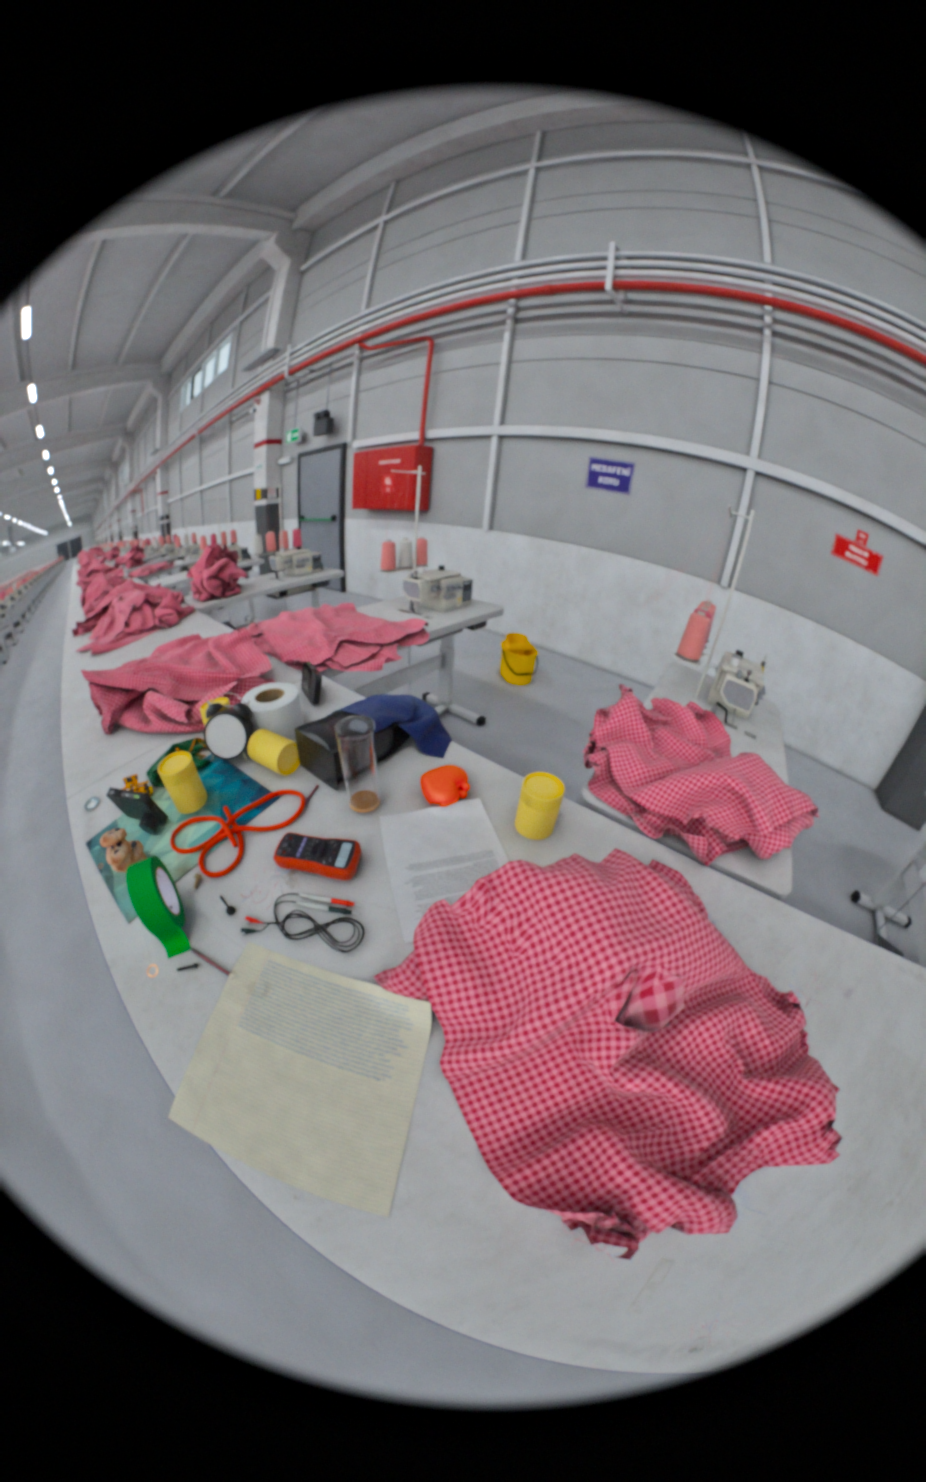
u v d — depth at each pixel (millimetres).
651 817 786
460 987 431
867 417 1217
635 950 390
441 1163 282
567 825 781
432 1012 453
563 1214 188
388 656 1362
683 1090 305
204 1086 285
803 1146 185
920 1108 183
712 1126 266
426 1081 371
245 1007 399
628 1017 376
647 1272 135
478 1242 193
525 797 698
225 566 1976
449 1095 359
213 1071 308
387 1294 109
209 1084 290
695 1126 276
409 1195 240
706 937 436
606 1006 380
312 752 768
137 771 729
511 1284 139
